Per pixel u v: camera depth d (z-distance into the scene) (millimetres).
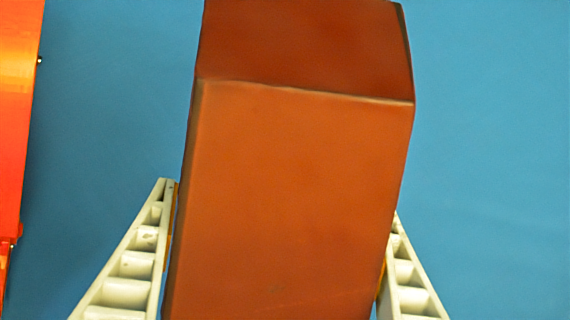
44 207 530
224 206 265
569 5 675
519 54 647
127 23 594
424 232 572
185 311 277
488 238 579
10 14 453
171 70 585
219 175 261
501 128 617
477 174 598
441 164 595
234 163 260
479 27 650
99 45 583
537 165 610
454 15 650
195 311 277
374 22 288
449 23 646
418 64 626
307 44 273
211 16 279
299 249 271
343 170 262
